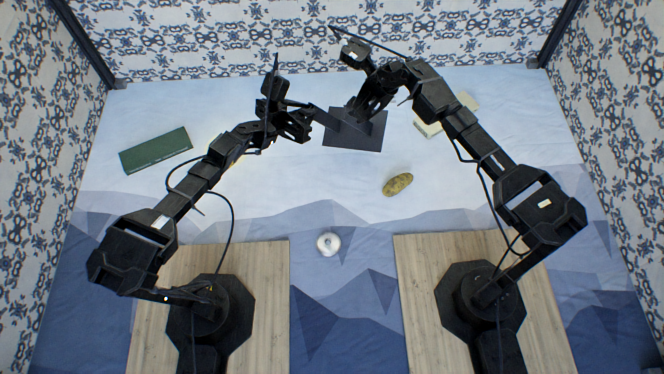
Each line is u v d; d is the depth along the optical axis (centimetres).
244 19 119.7
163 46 126.7
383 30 125.3
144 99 135.4
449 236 107.8
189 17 118.2
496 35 128.6
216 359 89.7
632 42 97.3
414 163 120.5
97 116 130.2
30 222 98.4
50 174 106.5
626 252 103.1
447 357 93.2
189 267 105.3
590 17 112.4
